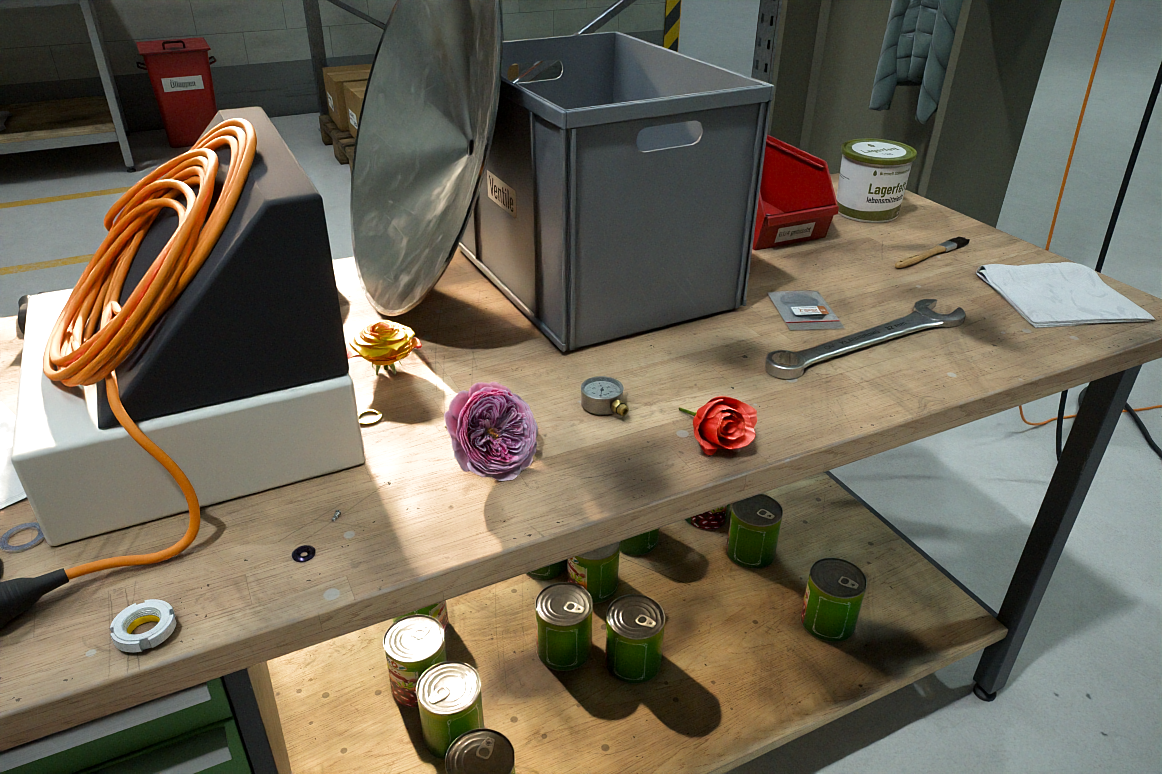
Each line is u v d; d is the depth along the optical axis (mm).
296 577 789
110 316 879
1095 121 5400
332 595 770
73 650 715
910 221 1552
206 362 803
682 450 960
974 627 1618
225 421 831
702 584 1705
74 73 4718
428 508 872
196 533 806
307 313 824
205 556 810
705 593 1684
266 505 873
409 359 1122
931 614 1644
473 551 820
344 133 4515
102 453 792
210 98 4684
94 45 4054
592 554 1609
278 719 1351
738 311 1247
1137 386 2743
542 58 1325
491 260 1295
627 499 887
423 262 1162
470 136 1217
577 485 906
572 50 1342
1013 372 1110
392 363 1086
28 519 852
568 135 979
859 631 1607
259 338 815
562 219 1026
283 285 800
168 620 723
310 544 826
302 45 5159
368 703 1462
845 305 1266
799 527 1850
